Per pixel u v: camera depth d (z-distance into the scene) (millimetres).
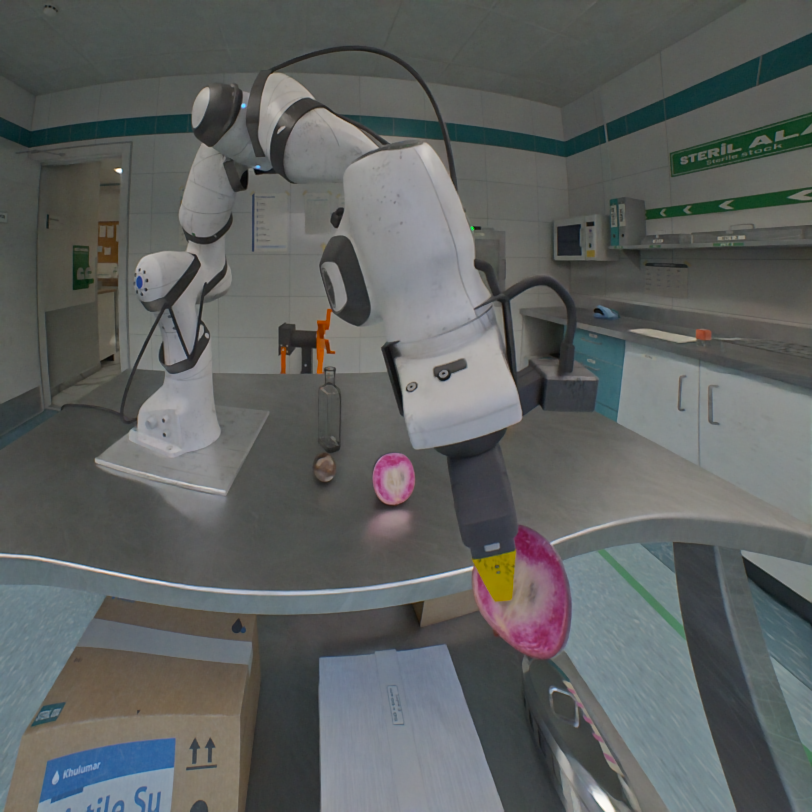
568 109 2445
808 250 1116
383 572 351
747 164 1224
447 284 191
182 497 483
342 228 278
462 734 458
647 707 710
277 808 465
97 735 408
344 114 2439
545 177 2531
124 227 2338
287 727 536
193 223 598
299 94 414
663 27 1359
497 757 511
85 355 3217
